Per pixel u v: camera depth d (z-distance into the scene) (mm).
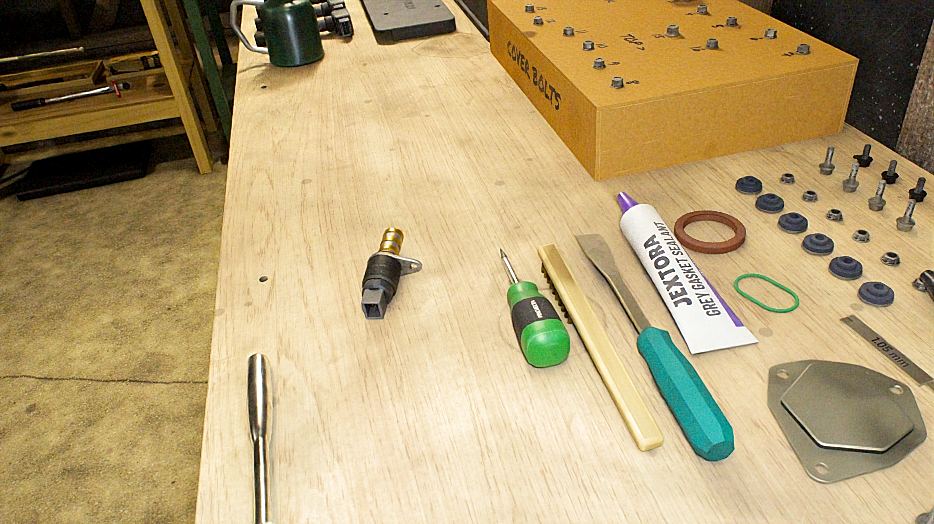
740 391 456
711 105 671
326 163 767
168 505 1386
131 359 1748
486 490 411
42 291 2019
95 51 3112
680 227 600
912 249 561
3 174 2671
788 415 434
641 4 877
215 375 509
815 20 918
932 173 691
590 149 682
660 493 400
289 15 984
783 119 701
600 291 551
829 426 419
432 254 610
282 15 983
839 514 380
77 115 2325
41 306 1960
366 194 704
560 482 411
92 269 2091
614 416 448
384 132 819
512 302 514
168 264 2079
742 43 741
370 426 458
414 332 529
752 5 993
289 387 493
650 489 403
